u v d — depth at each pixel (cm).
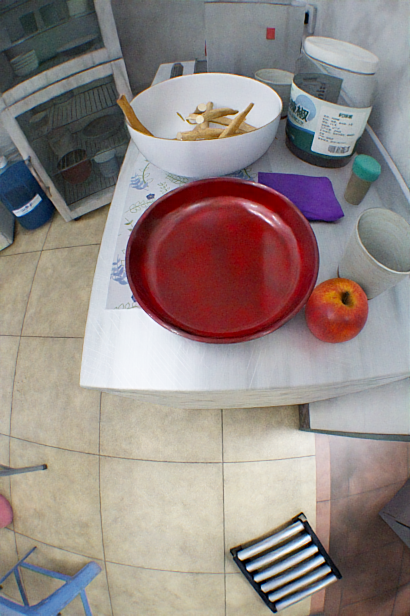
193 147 31.0
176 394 32.0
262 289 31.8
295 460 92.0
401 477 83.9
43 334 115.9
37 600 58.4
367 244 31.5
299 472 89.9
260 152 35.6
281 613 61.7
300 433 96.3
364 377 28.2
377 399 43.8
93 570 68.6
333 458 91.0
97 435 97.7
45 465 90.4
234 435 97.3
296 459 92.2
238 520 83.2
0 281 129.4
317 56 25.8
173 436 97.8
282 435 96.4
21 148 86.2
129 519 83.4
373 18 25.5
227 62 42.6
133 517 83.8
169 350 30.4
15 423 98.3
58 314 119.8
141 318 32.0
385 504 79.8
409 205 31.0
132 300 32.9
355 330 24.9
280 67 43.0
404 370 28.0
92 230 139.0
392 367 28.3
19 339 115.1
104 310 32.6
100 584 68.4
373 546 72.0
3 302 123.8
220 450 95.2
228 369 29.3
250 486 88.8
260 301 31.2
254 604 65.1
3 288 127.4
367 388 45.9
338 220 37.0
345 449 92.0
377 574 64.9
